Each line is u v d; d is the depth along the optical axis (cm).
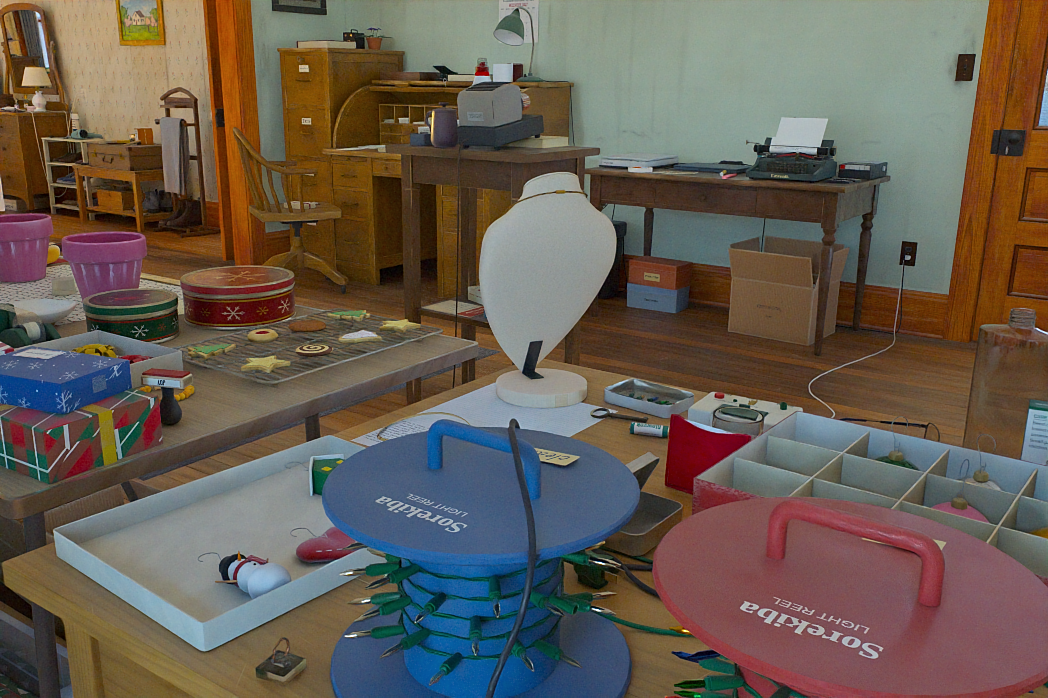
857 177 423.8
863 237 448.9
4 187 828.5
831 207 400.5
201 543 91.3
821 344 418.2
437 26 584.3
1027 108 410.2
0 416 102.4
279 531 93.8
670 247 523.6
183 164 708.5
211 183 745.0
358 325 165.5
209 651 74.7
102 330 150.1
